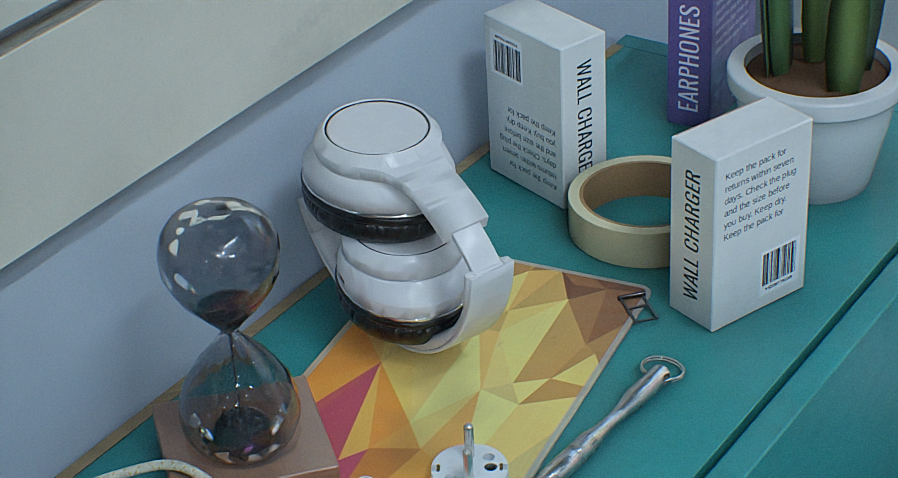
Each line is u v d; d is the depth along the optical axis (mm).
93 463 975
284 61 1013
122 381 1002
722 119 1025
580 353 1033
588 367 1022
